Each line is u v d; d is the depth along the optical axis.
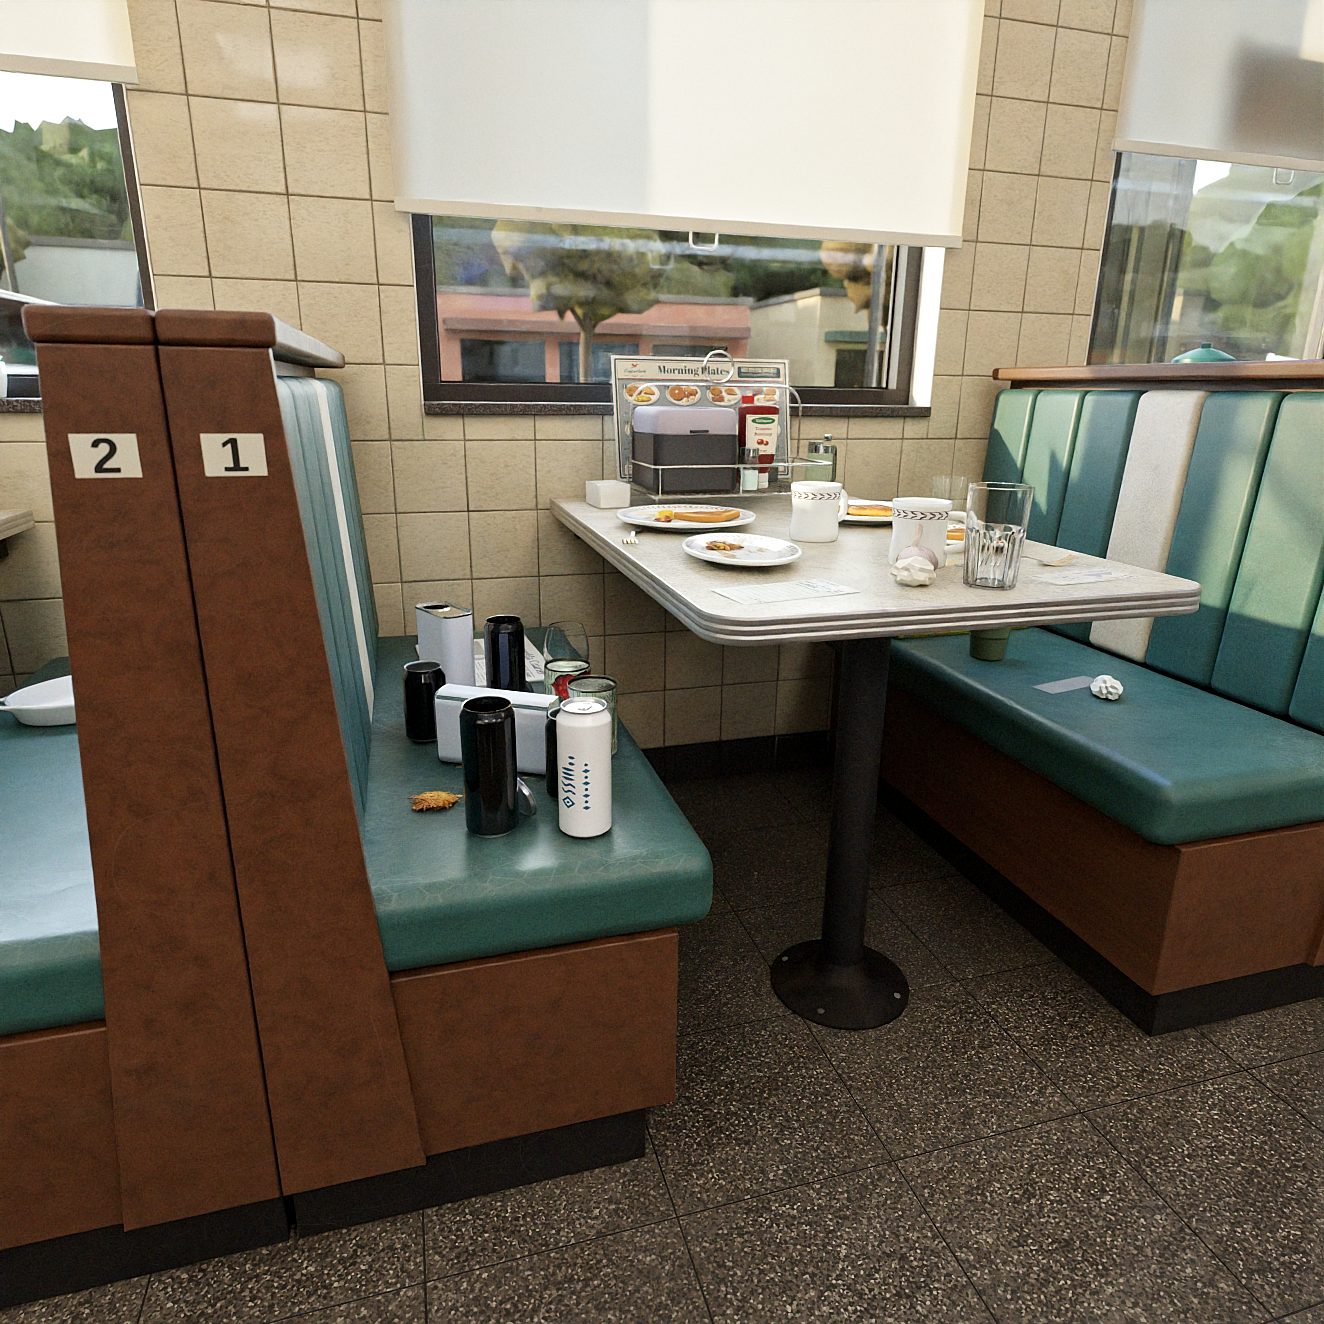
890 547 1.270
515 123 1.755
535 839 1.074
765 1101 1.276
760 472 1.880
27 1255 0.966
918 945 1.640
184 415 0.755
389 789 1.201
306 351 1.013
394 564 1.952
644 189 1.858
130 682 0.803
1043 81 2.061
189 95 1.614
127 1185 0.943
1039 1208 1.114
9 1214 0.927
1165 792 1.254
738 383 1.989
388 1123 1.014
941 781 1.867
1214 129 2.196
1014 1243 1.068
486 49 1.705
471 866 1.012
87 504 0.753
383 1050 0.985
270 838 0.880
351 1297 0.994
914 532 1.231
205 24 1.590
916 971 1.566
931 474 2.270
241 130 1.649
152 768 0.829
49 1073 0.896
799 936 1.662
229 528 0.790
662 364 1.930
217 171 1.657
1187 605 1.145
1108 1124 1.244
